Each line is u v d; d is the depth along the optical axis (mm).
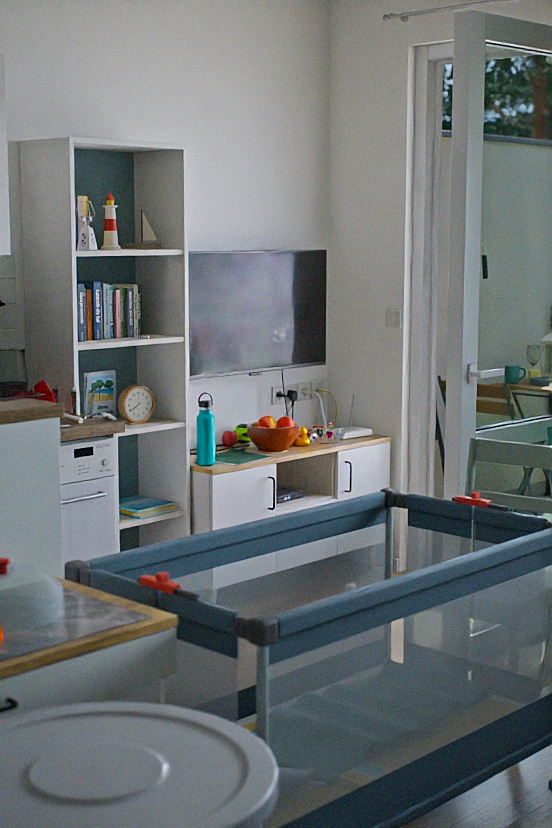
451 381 4266
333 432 5337
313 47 5523
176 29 4949
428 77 5320
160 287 4823
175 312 4778
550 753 3688
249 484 4946
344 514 3593
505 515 3458
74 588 2713
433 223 5436
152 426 4695
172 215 4731
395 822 2881
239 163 5273
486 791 3438
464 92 4103
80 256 4717
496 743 3179
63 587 2713
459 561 2957
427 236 5431
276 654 2535
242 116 5257
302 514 3462
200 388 5247
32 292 4516
